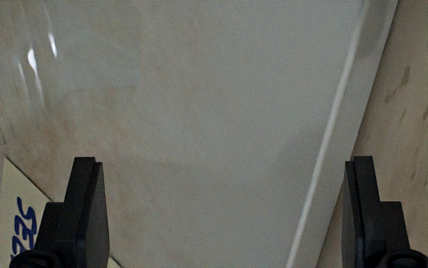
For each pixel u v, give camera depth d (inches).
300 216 13.81
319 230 14.32
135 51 14.94
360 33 12.15
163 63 14.62
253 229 14.52
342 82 12.54
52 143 17.19
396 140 13.32
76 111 16.42
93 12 15.29
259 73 13.41
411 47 12.66
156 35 14.51
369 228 10.36
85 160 11.50
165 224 15.85
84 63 15.85
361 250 10.33
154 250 16.27
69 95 16.40
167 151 15.22
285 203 13.91
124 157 15.97
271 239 14.34
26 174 18.07
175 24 14.17
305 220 13.83
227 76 13.83
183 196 15.32
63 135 16.89
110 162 16.26
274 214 14.13
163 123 15.06
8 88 17.54
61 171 17.29
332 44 12.42
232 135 14.16
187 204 15.32
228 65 13.75
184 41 14.17
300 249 14.21
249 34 13.30
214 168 14.64
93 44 15.54
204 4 13.66
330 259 14.88
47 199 17.84
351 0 12.00
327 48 12.50
